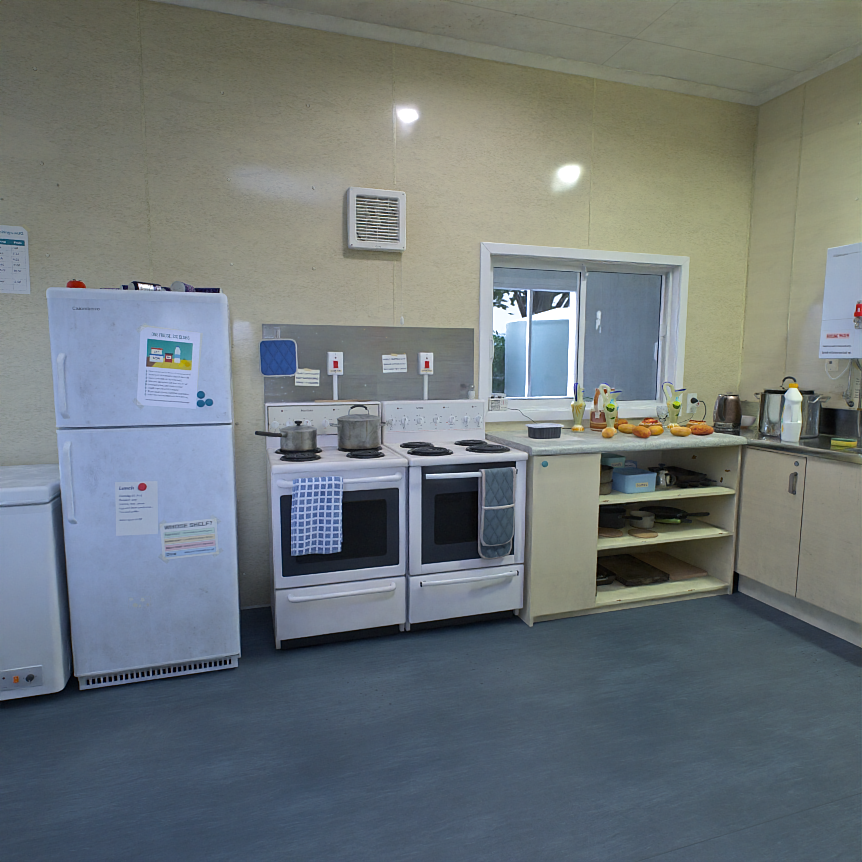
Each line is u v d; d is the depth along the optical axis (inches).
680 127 142.18
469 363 131.94
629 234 141.16
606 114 135.75
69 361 84.70
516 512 112.37
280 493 98.76
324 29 114.79
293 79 114.35
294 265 118.30
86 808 67.80
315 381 121.86
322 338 121.34
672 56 128.14
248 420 118.95
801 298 138.43
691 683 94.62
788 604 120.80
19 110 101.46
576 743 79.62
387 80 119.81
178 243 111.40
